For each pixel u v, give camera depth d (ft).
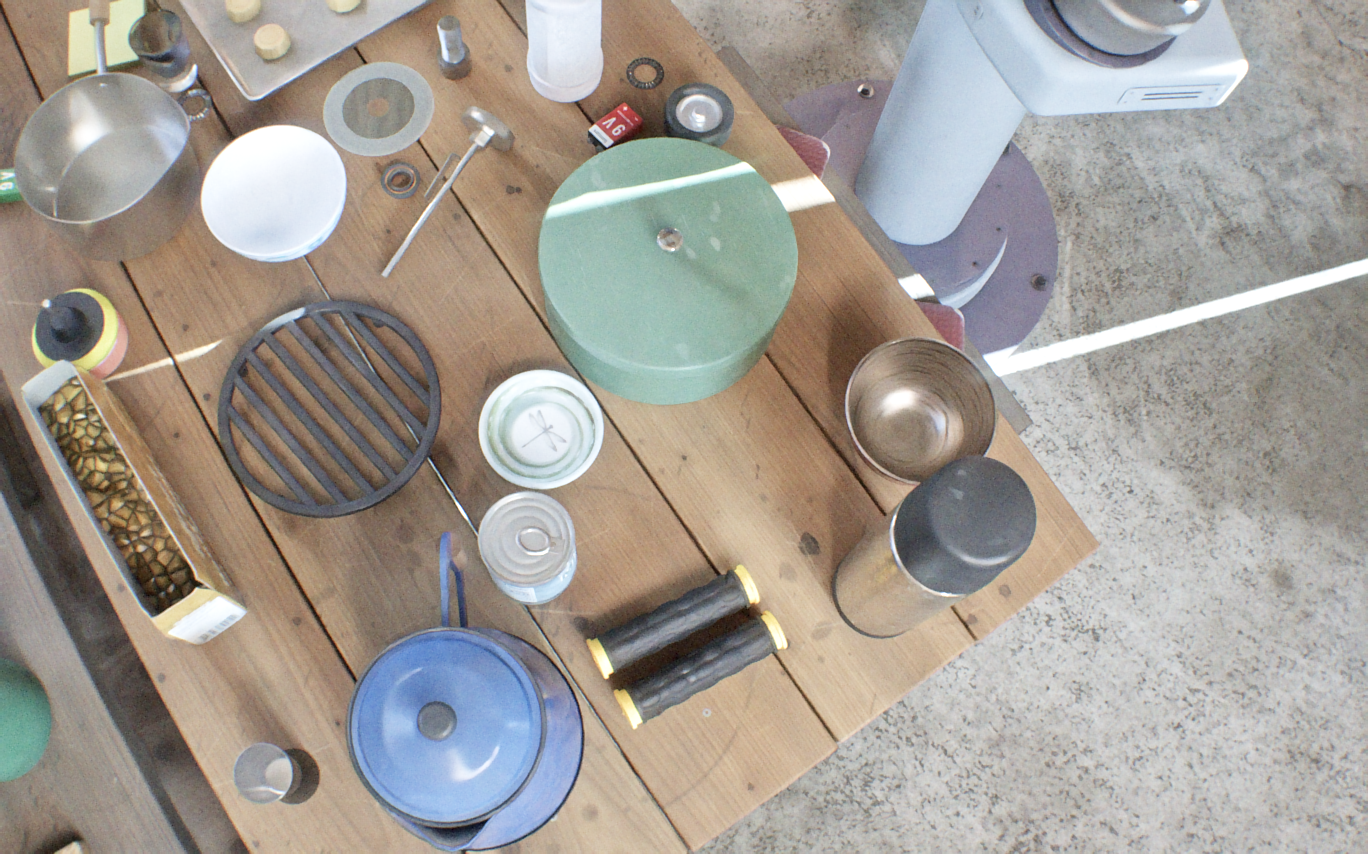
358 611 2.869
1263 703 5.442
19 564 2.920
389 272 3.152
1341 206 6.451
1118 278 6.146
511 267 3.203
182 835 2.778
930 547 2.186
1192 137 6.501
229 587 2.741
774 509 3.039
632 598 2.935
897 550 2.344
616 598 2.932
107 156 3.199
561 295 2.877
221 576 2.731
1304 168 6.513
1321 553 5.725
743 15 6.504
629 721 2.816
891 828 5.136
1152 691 5.426
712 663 2.800
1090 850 5.157
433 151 3.303
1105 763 5.297
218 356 3.054
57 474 2.912
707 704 2.863
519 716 2.241
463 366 3.099
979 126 4.576
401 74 3.379
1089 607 5.541
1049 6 3.298
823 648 2.930
